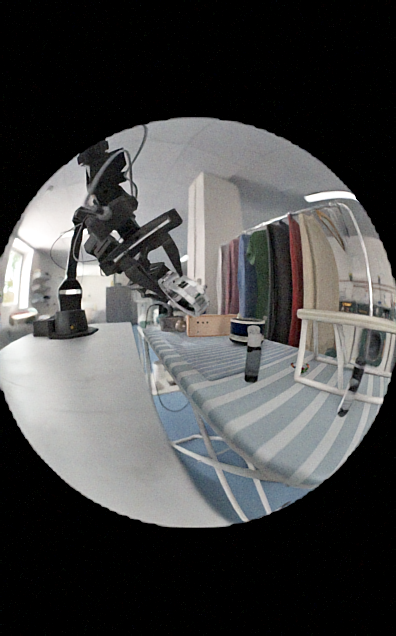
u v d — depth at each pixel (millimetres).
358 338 1035
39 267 2090
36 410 68
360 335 1004
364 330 925
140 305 6052
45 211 822
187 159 830
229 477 594
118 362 234
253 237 686
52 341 311
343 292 1378
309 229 426
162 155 738
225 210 1191
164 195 1462
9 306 1160
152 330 701
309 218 437
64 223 1428
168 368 326
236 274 875
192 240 1331
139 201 1521
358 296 1442
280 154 493
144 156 705
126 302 6355
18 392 68
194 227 1245
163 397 1586
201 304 214
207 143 584
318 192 794
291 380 222
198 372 280
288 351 370
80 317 420
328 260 540
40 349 233
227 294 865
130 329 544
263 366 295
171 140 527
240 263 789
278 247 609
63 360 206
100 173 61
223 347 431
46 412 76
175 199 1575
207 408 179
